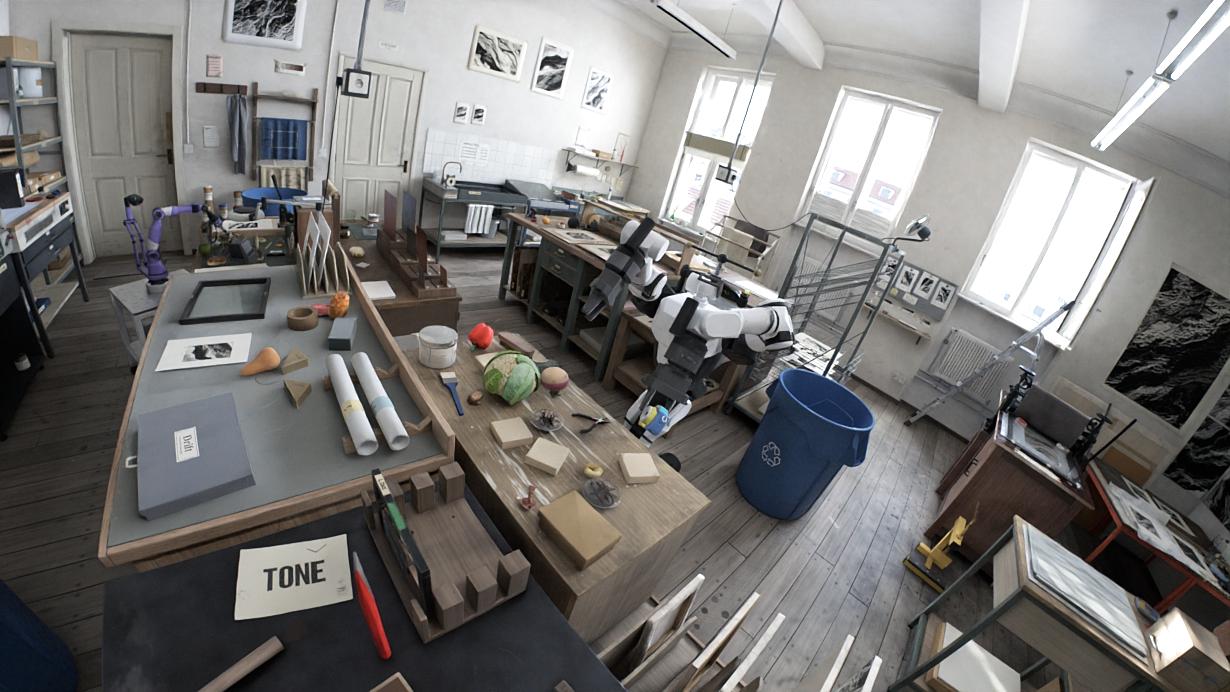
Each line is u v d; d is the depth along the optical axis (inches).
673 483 43.77
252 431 31.89
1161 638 29.15
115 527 18.83
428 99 162.08
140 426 25.20
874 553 87.53
